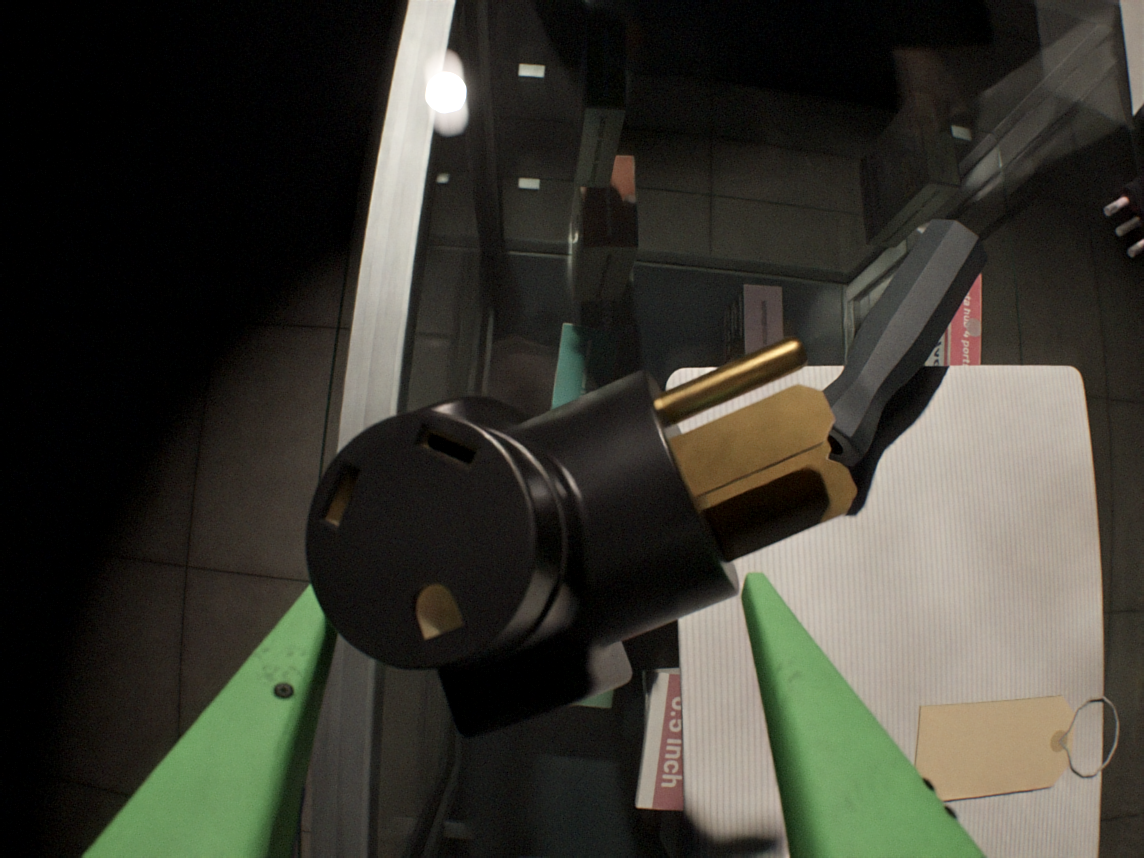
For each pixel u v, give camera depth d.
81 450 1.227
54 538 1.197
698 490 0.161
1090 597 0.343
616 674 0.183
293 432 1.255
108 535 1.206
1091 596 0.343
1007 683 0.333
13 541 1.190
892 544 0.342
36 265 1.277
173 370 1.260
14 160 1.311
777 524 0.171
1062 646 0.338
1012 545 0.345
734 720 0.325
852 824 0.109
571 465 0.161
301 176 1.332
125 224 1.300
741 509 0.174
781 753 0.131
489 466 0.138
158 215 1.306
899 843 0.105
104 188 1.310
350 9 1.399
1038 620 0.339
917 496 0.346
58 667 1.159
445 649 0.134
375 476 0.144
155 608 1.191
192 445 1.241
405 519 0.141
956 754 0.325
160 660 1.177
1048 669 0.335
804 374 0.353
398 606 0.138
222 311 1.283
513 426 0.189
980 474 0.350
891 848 0.104
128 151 1.325
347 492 0.150
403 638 0.136
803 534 0.340
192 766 0.113
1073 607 0.341
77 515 1.207
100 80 1.350
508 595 0.133
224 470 1.238
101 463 1.225
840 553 0.340
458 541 0.137
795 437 0.157
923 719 0.327
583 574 0.157
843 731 0.126
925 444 0.350
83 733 1.143
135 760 1.143
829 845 0.107
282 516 1.231
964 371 0.358
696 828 0.316
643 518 0.155
